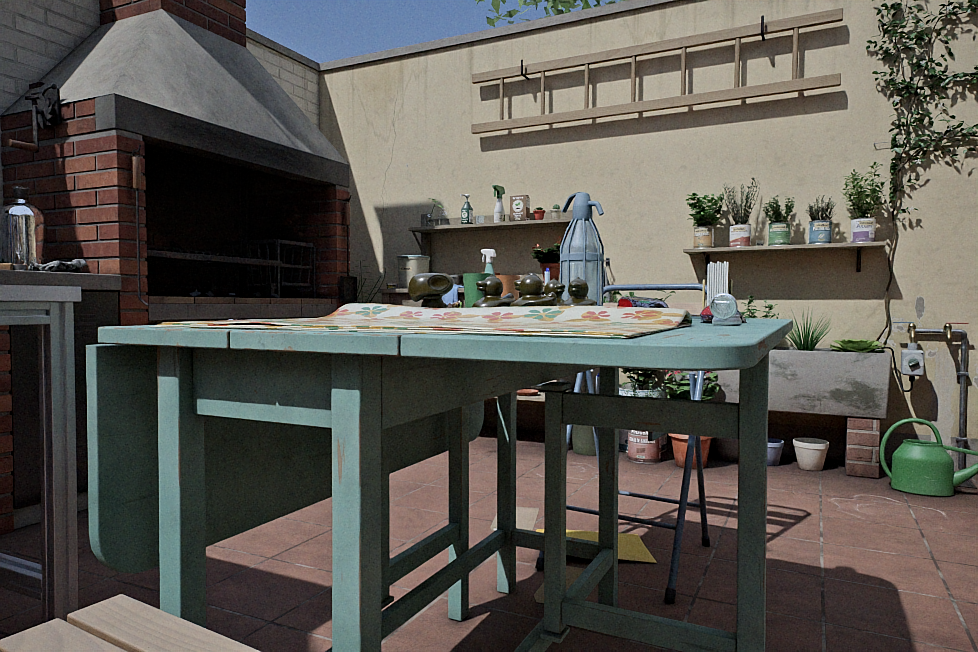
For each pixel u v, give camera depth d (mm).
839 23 3228
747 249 3278
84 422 2453
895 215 3151
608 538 1625
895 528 2293
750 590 1032
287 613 1646
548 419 1172
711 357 527
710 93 3427
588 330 614
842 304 3259
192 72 3000
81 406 2442
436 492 2693
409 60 4311
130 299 2600
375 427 729
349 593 718
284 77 4345
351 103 4528
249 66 3427
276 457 1132
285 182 3854
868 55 3180
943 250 3073
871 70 3176
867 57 3182
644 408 1100
